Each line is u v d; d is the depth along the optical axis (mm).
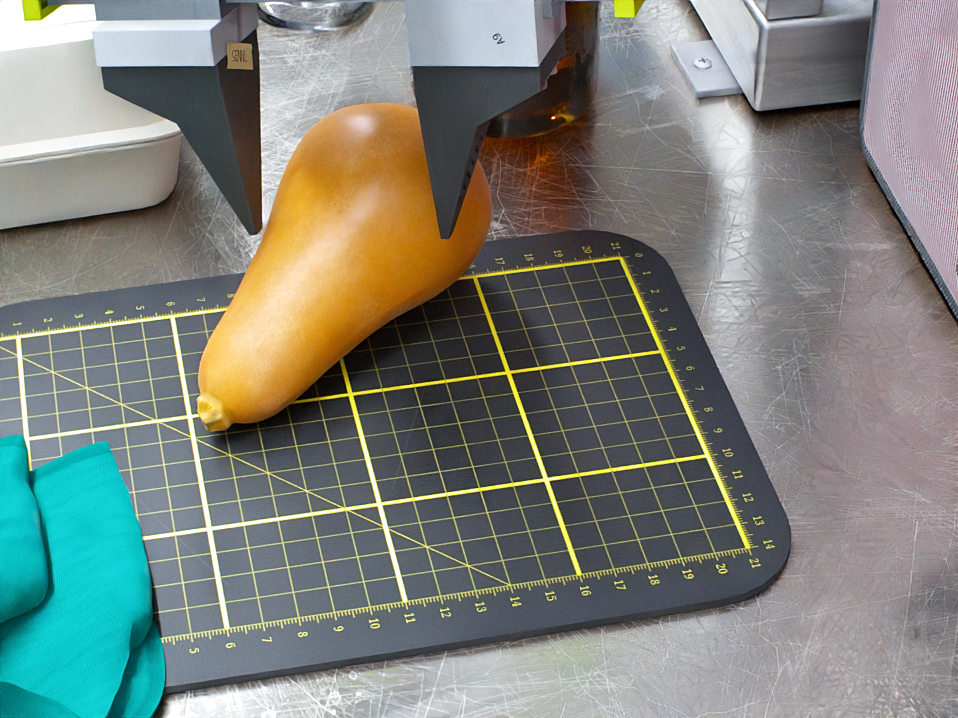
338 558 612
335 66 816
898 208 736
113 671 563
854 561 616
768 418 664
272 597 600
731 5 793
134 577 591
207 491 632
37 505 612
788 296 710
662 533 620
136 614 575
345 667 584
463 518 625
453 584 604
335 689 578
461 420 657
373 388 668
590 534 620
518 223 740
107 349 682
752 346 690
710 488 635
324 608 597
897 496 637
